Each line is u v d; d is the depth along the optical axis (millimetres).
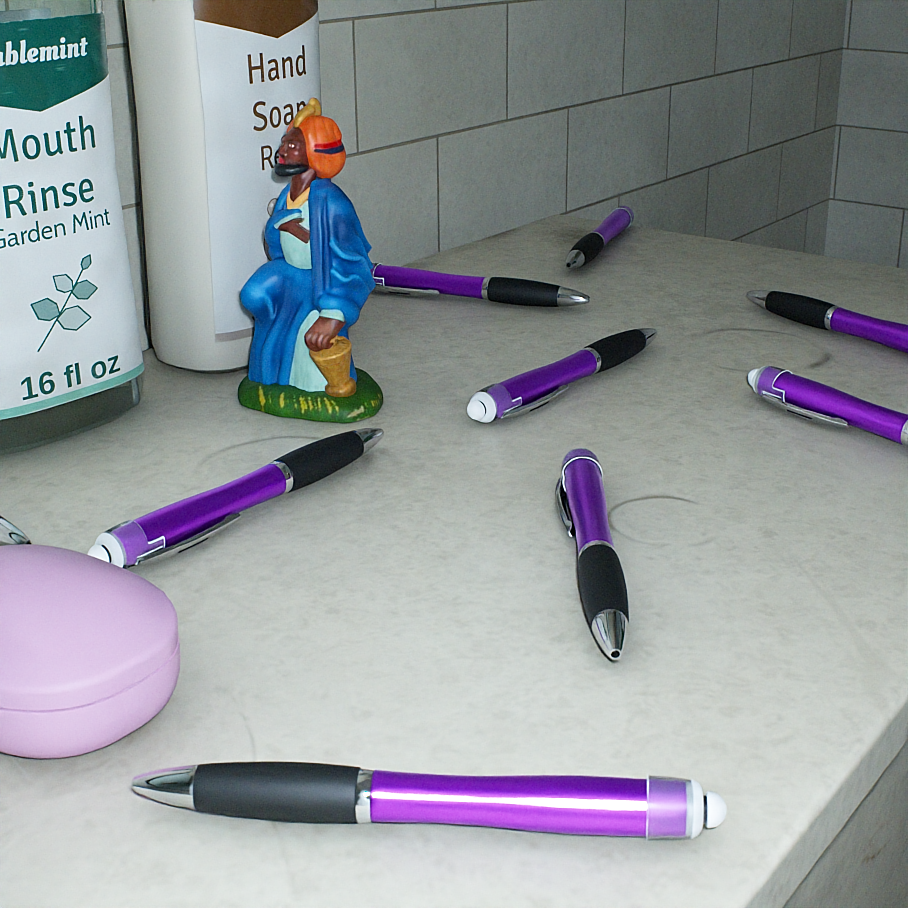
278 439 538
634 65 1016
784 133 1267
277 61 579
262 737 346
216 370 607
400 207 830
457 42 837
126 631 337
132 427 552
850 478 496
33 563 353
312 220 536
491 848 304
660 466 508
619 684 368
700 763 334
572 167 979
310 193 538
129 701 333
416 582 424
